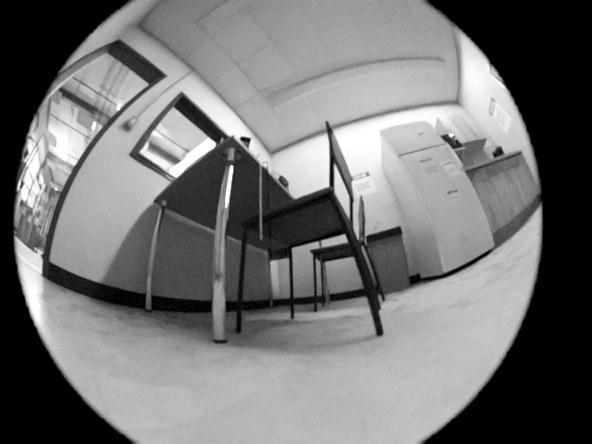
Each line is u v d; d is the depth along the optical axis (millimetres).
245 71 1726
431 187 1005
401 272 1235
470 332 75
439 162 996
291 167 2874
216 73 1674
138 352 161
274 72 1783
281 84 1980
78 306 188
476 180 770
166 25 620
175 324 502
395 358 149
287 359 254
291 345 348
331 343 320
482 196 701
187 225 1193
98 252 519
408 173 1172
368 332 335
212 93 1856
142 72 858
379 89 1863
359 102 2189
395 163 1425
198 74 1598
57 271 217
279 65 1676
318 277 1962
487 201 648
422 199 1034
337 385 130
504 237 433
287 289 2100
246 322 746
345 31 1038
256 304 1654
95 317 206
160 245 936
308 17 910
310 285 1972
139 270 745
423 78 1316
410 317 326
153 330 338
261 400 112
